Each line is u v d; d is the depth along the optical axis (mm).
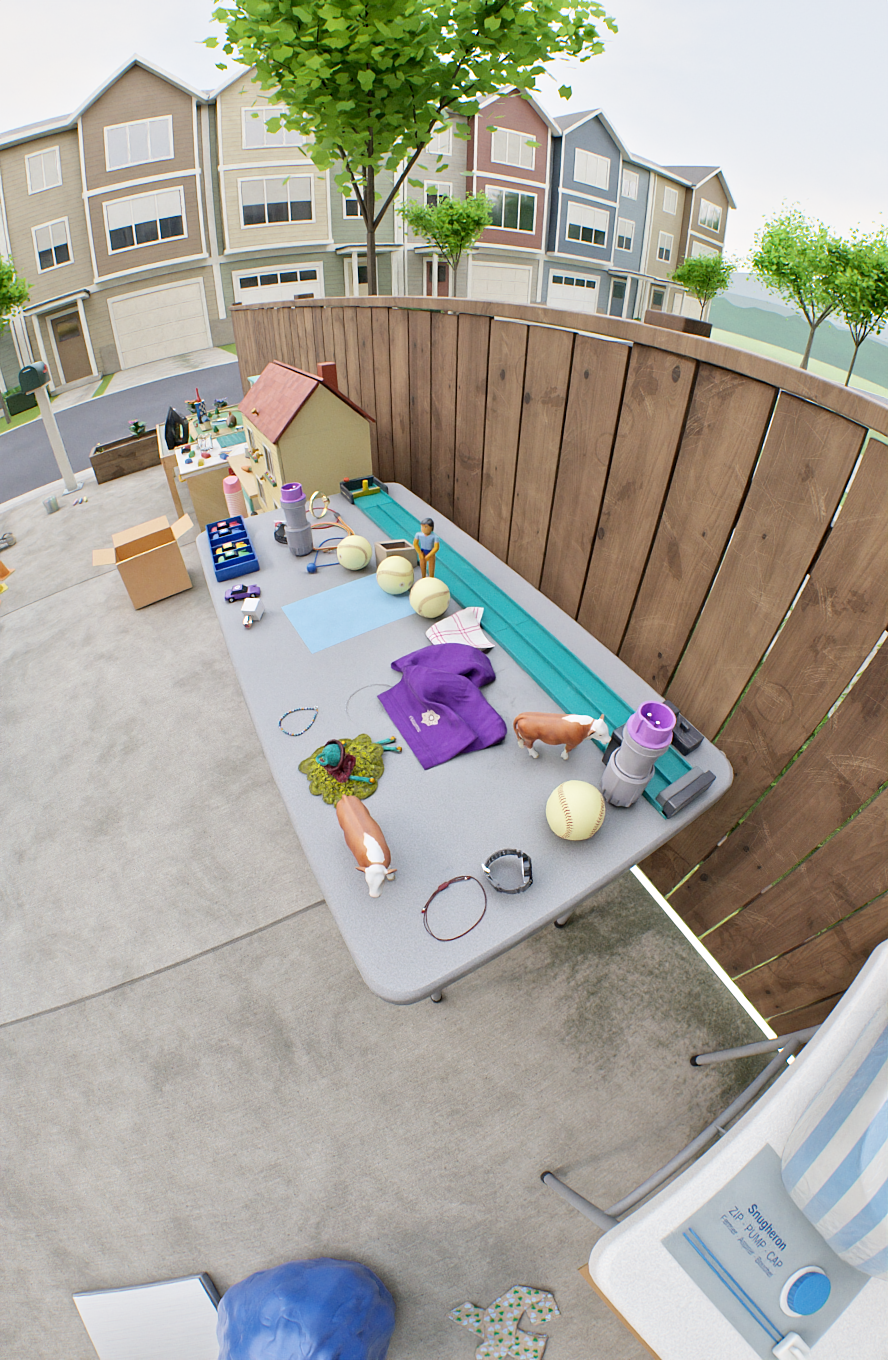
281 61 1106
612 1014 1033
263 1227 651
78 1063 850
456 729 690
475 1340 469
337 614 907
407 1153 810
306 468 1276
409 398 1445
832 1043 381
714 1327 175
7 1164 587
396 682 783
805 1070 367
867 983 423
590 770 667
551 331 837
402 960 487
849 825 655
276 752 681
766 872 856
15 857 1235
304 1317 371
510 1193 742
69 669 1870
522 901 537
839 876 691
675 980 1081
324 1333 347
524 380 978
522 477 1127
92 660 1911
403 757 680
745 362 538
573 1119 859
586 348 787
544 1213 702
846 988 703
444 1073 945
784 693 715
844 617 575
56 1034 889
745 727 814
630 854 576
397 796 636
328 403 1179
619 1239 274
